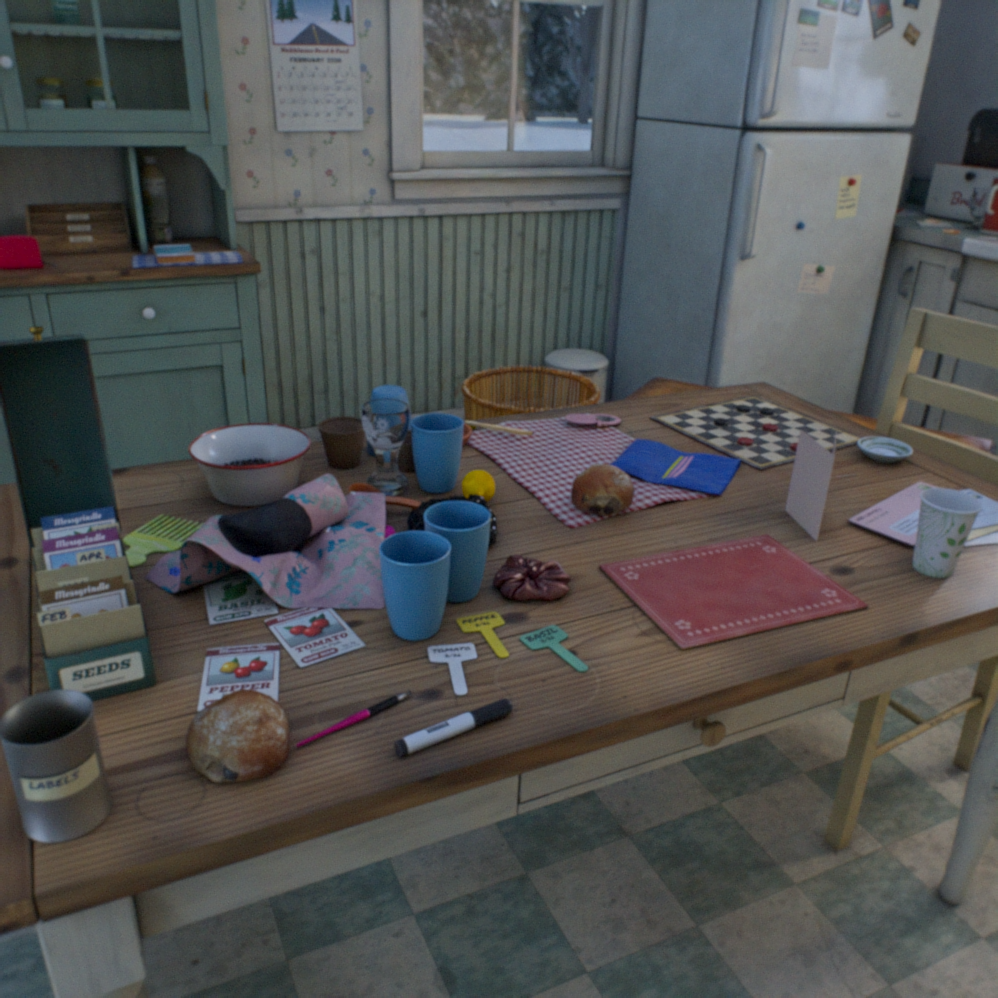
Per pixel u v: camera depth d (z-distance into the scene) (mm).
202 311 2590
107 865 773
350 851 948
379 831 954
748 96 2868
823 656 1087
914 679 1287
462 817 1000
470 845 1767
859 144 3060
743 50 2839
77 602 972
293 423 3348
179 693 986
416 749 907
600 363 3480
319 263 3150
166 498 1423
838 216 3146
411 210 3199
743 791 1924
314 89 2917
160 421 2674
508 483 1515
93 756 790
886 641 1125
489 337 3554
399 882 1682
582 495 1406
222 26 2741
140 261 2540
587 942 1578
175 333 2584
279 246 3068
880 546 1353
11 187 2648
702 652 1087
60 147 2660
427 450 1424
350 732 937
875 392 3570
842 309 3335
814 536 1364
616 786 1926
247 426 1508
